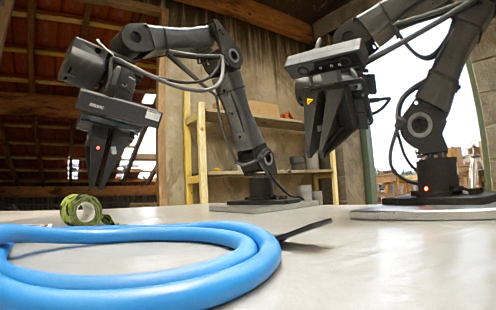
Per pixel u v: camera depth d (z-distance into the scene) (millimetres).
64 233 243
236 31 2106
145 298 101
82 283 113
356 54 346
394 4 393
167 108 1704
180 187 1688
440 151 341
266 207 603
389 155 433
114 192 4277
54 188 3737
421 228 259
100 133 393
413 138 366
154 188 4679
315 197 2115
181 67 561
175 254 237
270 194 704
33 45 1835
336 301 118
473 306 85
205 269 143
